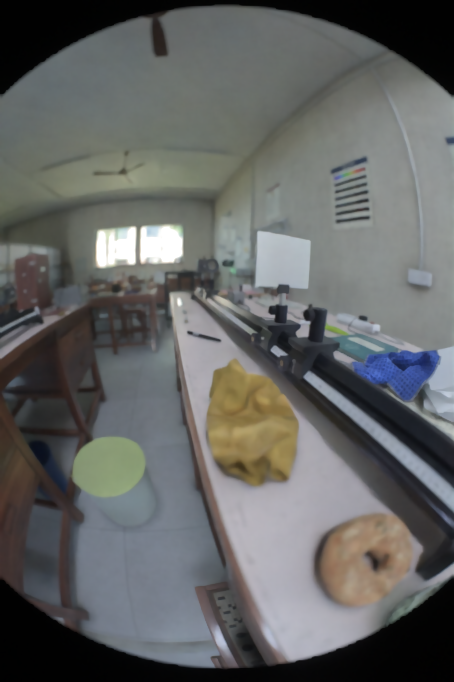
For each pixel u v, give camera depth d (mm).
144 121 1702
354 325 798
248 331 493
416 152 525
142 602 237
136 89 960
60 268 5079
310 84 872
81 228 4999
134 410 1518
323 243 1799
